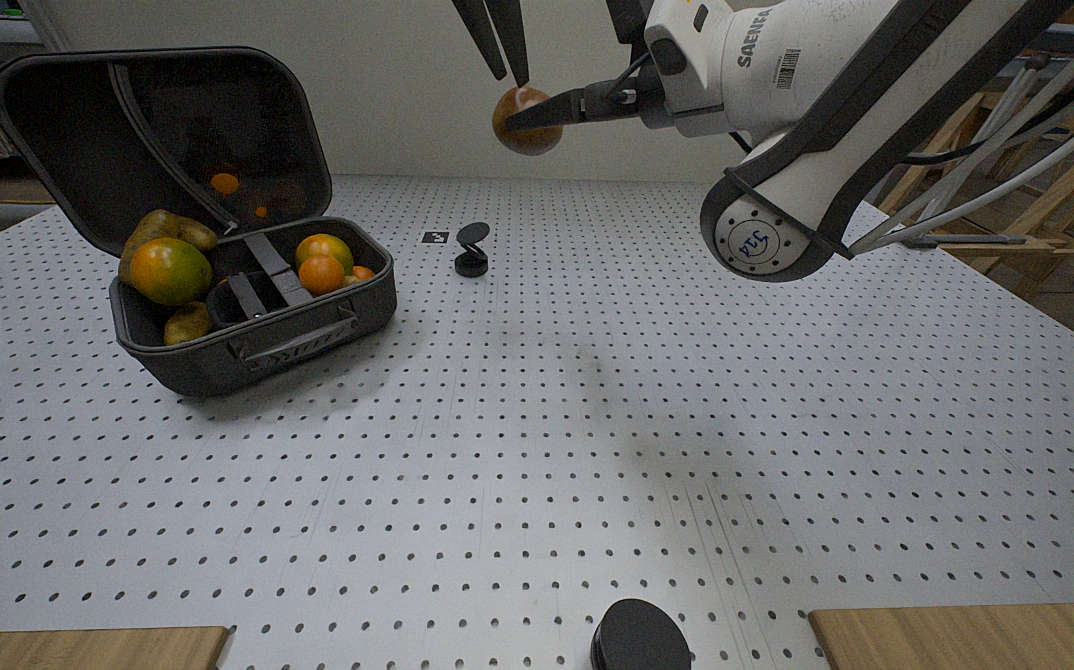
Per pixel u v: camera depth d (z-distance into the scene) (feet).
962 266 2.590
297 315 1.551
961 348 1.972
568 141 3.300
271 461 1.387
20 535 1.180
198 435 1.456
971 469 1.461
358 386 1.654
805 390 1.725
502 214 2.931
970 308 2.235
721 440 1.517
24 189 8.774
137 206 1.844
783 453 1.484
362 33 2.802
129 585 1.095
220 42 2.809
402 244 2.549
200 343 1.377
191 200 1.956
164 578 1.110
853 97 0.762
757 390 1.715
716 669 1.003
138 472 1.340
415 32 2.808
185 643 0.972
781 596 1.130
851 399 1.696
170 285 1.545
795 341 1.968
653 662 0.822
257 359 1.409
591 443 1.487
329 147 3.271
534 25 2.804
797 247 0.942
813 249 0.934
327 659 0.991
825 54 0.907
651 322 2.041
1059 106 0.738
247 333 1.464
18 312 1.927
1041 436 1.584
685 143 3.339
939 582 1.172
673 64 1.078
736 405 1.649
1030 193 10.734
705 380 1.749
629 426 1.551
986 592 1.156
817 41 0.907
